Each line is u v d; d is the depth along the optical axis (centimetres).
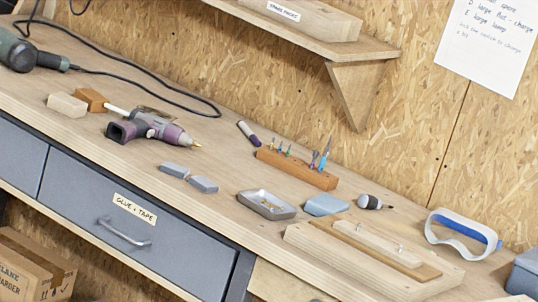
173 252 284.9
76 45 356.0
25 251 362.7
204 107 336.8
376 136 320.0
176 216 284.2
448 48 307.0
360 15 319.3
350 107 311.6
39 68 328.3
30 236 387.0
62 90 317.5
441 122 310.0
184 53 349.5
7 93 304.3
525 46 296.3
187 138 301.3
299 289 267.4
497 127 302.2
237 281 275.5
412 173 315.5
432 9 308.5
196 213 275.9
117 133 298.0
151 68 356.1
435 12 308.2
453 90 307.5
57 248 381.4
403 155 316.4
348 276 261.2
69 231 378.2
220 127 325.5
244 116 340.8
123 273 368.4
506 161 301.8
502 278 283.9
